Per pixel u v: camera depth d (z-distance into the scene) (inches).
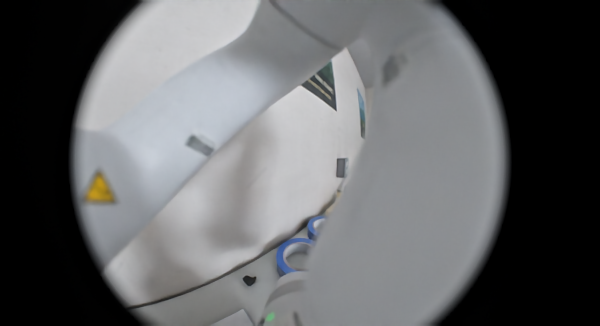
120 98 2.41
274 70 2.95
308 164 14.89
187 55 4.52
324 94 17.48
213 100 2.56
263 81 3.10
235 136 7.89
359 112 41.58
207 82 2.36
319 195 17.77
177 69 4.36
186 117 2.26
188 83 2.15
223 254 7.12
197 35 4.49
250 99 3.21
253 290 5.83
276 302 2.14
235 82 2.73
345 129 26.30
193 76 2.20
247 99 3.14
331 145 20.07
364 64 41.80
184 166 2.54
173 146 2.18
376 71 2.06
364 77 51.98
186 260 5.07
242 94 2.98
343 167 21.38
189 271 5.03
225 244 7.33
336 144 21.90
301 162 13.78
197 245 5.80
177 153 2.29
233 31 6.20
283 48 2.32
